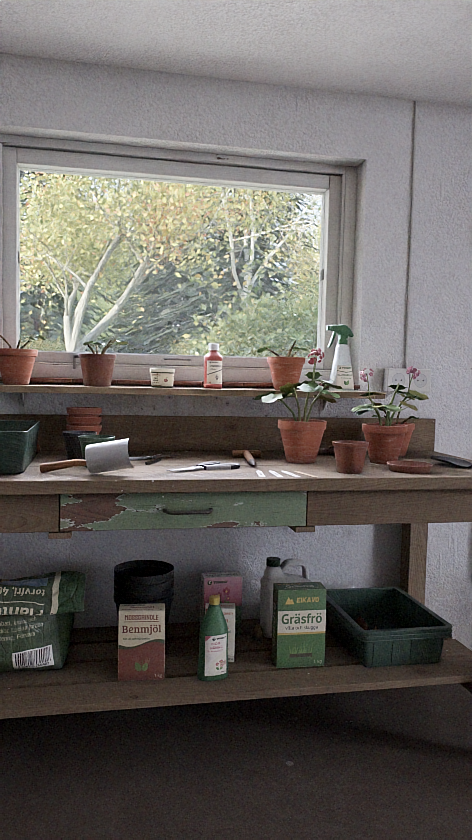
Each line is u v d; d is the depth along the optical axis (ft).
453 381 8.248
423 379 8.022
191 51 6.809
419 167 7.957
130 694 5.897
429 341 8.145
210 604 6.193
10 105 6.987
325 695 7.786
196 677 6.259
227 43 6.628
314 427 6.572
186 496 5.628
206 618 6.177
